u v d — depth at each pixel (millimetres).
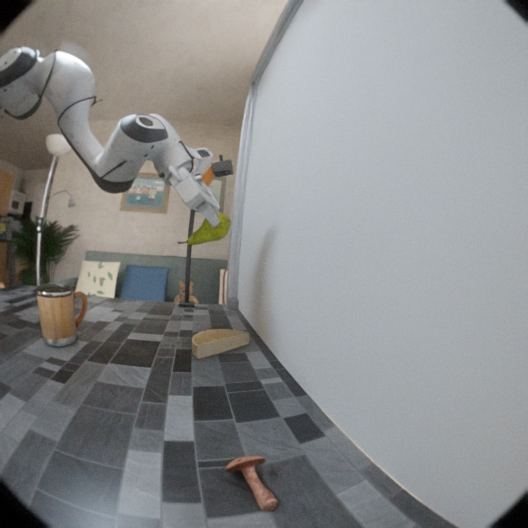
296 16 374
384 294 169
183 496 84
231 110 1792
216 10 630
